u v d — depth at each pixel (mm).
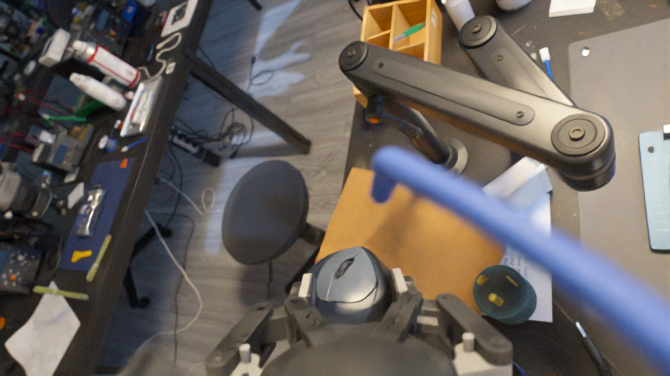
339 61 472
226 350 192
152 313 2161
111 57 1434
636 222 498
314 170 1880
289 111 2136
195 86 2802
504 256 570
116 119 1492
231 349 191
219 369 181
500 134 335
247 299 1820
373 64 443
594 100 578
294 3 2489
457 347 193
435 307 227
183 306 2043
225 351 191
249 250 1208
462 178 650
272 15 2580
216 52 2812
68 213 1428
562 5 655
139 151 1299
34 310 1302
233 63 2631
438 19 775
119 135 1427
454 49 751
